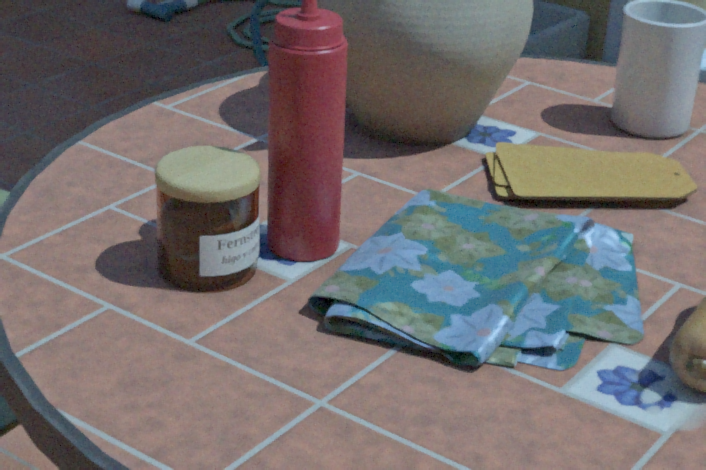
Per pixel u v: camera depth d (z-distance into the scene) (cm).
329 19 90.5
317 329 88.2
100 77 327.8
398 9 106.6
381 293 88.8
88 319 88.0
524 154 112.1
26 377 81.6
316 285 93.4
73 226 99.5
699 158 116.1
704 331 81.7
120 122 117.2
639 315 91.5
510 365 85.0
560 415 80.8
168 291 91.7
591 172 109.5
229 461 75.3
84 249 96.4
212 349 85.5
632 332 89.4
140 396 80.5
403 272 91.1
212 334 87.0
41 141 292.4
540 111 124.1
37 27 357.9
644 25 115.2
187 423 78.3
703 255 100.1
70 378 81.8
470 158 113.8
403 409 80.6
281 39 89.9
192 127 116.9
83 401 79.7
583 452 77.6
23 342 85.1
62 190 104.7
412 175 110.3
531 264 92.6
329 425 78.8
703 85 132.2
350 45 109.9
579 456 77.2
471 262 93.8
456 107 112.6
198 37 356.9
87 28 359.1
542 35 331.7
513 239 97.0
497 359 85.3
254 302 90.9
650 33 115.1
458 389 82.7
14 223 99.4
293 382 82.6
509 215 99.3
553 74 132.9
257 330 87.7
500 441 78.1
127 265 94.6
